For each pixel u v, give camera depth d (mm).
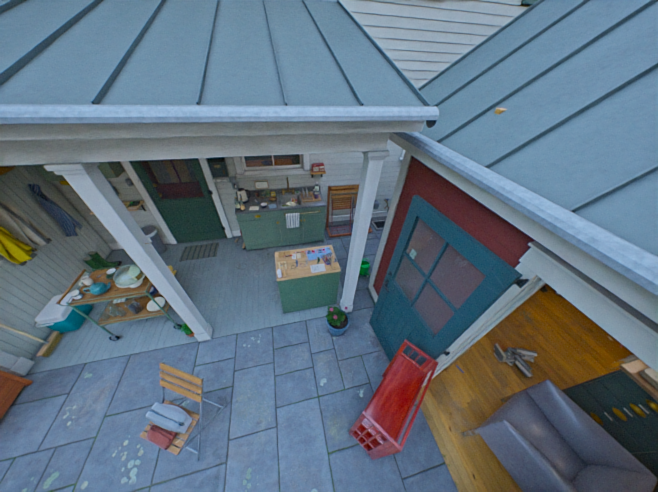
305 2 2186
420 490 1863
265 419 2180
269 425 2146
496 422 1748
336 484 1869
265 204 3499
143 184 3242
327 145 1470
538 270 1057
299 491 1830
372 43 1790
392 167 4073
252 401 2287
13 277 2438
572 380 2567
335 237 4402
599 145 846
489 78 1443
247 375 2468
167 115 926
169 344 2690
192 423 1793
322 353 2684
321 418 2207
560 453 1709
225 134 1112
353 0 2488
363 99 1247
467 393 2422
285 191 3798
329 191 3995
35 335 2574
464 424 2214
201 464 1926
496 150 1087
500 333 2978
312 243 4233
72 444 1989
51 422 2096
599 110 925
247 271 3630
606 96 936
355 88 1313
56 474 1847
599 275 717
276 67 1354
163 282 1955
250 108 995
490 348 2816
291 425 2153
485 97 1356
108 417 2142
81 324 2817
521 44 1435
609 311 837
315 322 2989
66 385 2327
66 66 1097
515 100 1210
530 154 978
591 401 2130
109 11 1561
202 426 2120
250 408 2242
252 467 1926
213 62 1298
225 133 1109
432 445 2084
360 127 1244
